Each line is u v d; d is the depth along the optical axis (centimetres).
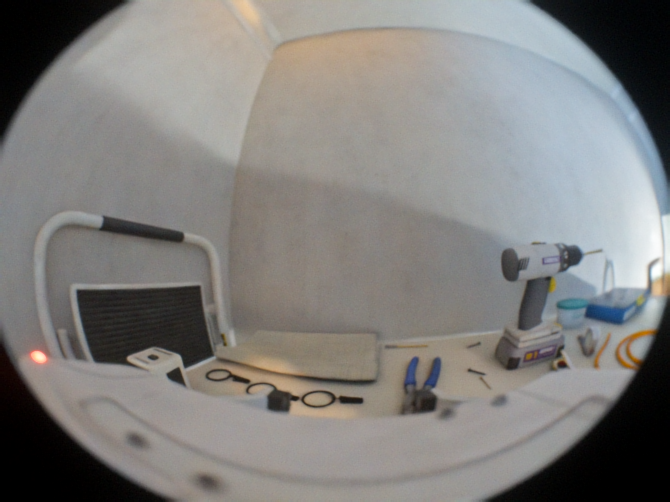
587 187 33.0
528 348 18.2
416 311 45.9
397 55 59.9
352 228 53.0
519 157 43.1
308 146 60.4
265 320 54.9
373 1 42.5
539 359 16.4
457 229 46.4
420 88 54.5
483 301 41.7
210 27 30.4
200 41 31.2
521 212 41.8
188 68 33.7
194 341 35.9
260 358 30.7
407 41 60.8
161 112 32.1
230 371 27.0
